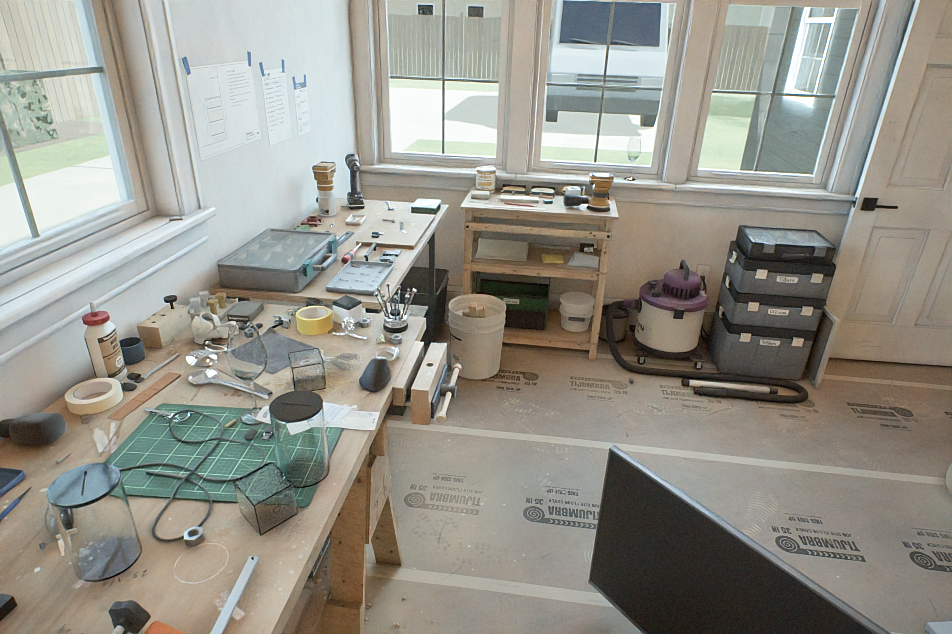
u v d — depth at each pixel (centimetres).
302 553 104.9
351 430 136.5
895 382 329.9
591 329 351.8
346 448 130.8
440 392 165.0
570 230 308.9
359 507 156.8
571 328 347.8
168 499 115.6
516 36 312.9
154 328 164.5
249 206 231.2
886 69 297.1
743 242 314.4
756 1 300.6
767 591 141.7
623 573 182.4
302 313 180.2
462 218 361.0
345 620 161.5
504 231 313.8
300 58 264.3
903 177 304.2
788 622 139.1
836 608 128.5
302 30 263.9
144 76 170.9
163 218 186.2
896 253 320.9
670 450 271.0
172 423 136.1
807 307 307.1
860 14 297.2
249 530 109.2
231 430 134.5
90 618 92.5
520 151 338.0
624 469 170.7
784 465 264.0
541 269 322.2
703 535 153.3
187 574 100.3
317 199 280.5
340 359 164.6
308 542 107.2
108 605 94.7
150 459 125.0
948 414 303.6
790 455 270.4
